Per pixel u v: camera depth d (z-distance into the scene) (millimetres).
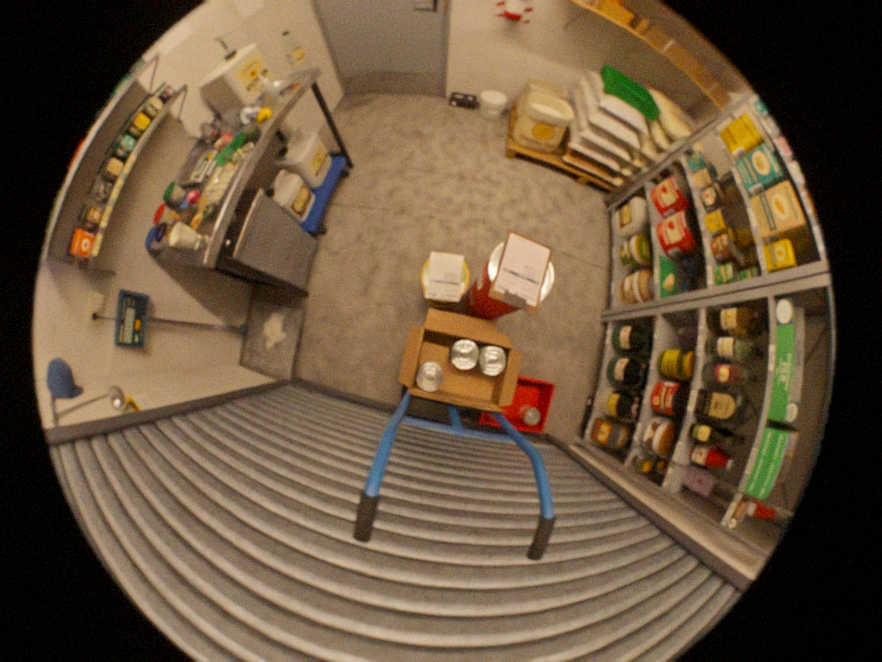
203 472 372
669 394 779
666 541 330
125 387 441
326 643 127
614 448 1458
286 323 1419
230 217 655
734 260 475
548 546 442
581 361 1483
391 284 1501
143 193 405
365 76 1332
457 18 697
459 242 1510
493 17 633
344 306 1497
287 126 1184
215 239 618
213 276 1091
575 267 1506
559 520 562
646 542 364
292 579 236
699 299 661
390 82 1414
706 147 563
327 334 1491
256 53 381
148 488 195
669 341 917
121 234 360
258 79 526
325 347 1488
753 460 209
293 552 299
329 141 1547
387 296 1498
